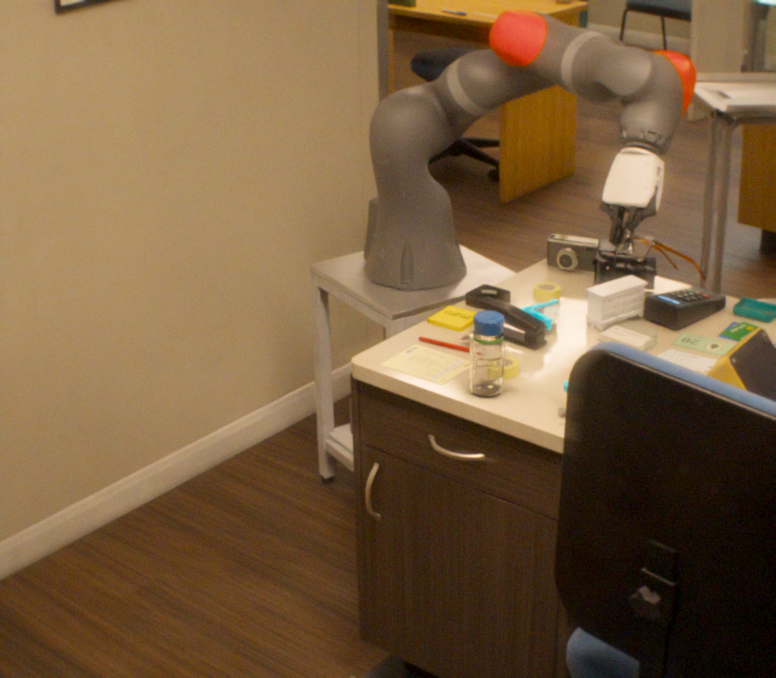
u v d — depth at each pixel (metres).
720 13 6.634
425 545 2.593
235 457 3.733
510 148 5.507
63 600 3.124
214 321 3.565
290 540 3.356
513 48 2.741
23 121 2.925
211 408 3.642
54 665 2.899
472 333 2.577
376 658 2.925
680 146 6.299
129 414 3.414
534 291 2.793
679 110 2.485
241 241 3.564
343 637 2.995
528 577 2.442
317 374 3.471
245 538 3.366
